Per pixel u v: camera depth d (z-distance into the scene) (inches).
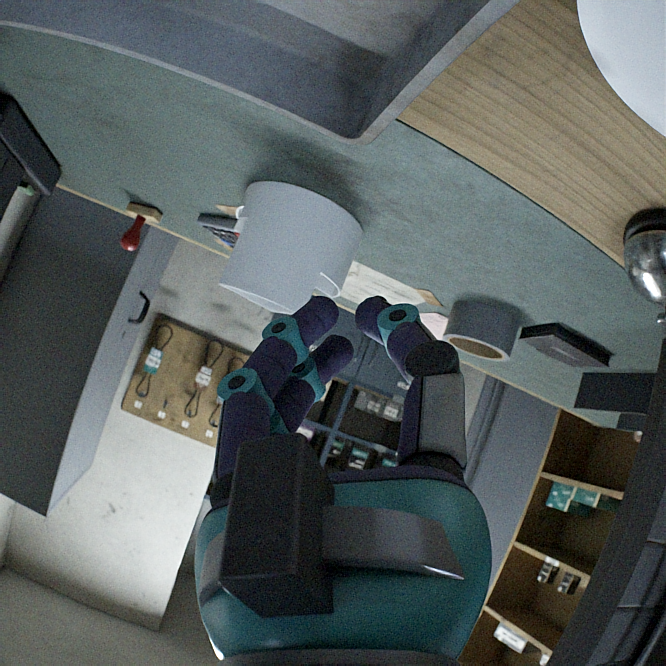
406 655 2.86
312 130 14.19
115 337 61.35
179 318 94.69
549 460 75.64
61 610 76.37
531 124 9.98
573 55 7.27
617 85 5.28
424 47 7.62
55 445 50.42
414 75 7.75
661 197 9.85
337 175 16.63
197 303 95.83
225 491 4.81
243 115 14.55
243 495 3.29
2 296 49.27
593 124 8.88
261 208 18.72
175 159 19.99
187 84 13.50
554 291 18.68
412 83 7.96
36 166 22.60
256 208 18.84
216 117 15.19
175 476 92.71
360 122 10.62
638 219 10.88
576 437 77.58
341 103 10.67
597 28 4.48
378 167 15.04
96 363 54.45
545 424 126.07
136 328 78.35
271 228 18.36
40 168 23.18
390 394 132.98
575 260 15.39
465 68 9.12
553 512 75.71
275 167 17.70
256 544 2.92
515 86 8.99
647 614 15.47
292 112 10.42
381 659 2.78
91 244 52.85
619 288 15.69
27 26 8.53
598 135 9.13
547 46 7.39
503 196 13.68
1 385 48.76
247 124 15.08
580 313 19.60
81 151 22.45
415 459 4.81
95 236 53.02
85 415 58.25
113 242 53.64
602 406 25.38
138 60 12.62
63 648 63.63
